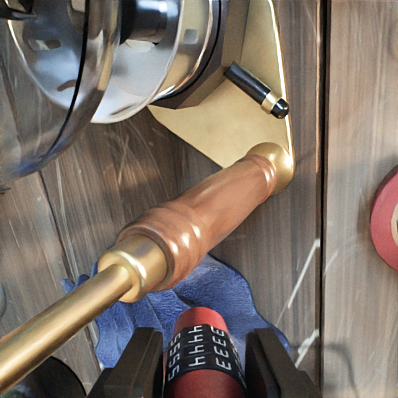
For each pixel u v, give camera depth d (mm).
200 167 222
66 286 313
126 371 76
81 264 303
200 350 102
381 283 208
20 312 371
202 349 102
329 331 235
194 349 103
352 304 220
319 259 218
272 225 219
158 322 276
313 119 185
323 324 235
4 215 316
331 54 170
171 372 99
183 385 90
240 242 233
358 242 203
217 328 118
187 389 88
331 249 211
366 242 201
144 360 85
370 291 212
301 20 169
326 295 225
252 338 100
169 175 233
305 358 252
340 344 236
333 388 252
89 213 275
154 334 103
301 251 219
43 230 304
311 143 190
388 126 173
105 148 244
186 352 102
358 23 161
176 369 98
